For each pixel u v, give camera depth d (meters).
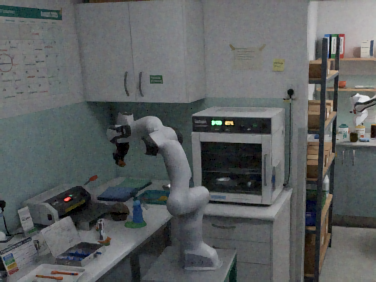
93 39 3.184
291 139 3.357
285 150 3.393
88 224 2.727
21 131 2.771
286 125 3.337
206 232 3.084
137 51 3.127
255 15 3.178
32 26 2.801
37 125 2.895
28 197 2.865
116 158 2.914
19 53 2.717
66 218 2.457
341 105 5.369
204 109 3.463
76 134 3.271
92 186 3.499
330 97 5.362
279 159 3.189
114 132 2.662
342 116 5.402
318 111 3.613
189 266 2.464
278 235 3.129
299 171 3.415
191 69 3.131
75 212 2.887
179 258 2.501
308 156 3.852
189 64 3.093
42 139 2.947
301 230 3.546
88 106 3.380
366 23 5.055
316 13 5.049
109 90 3.264
